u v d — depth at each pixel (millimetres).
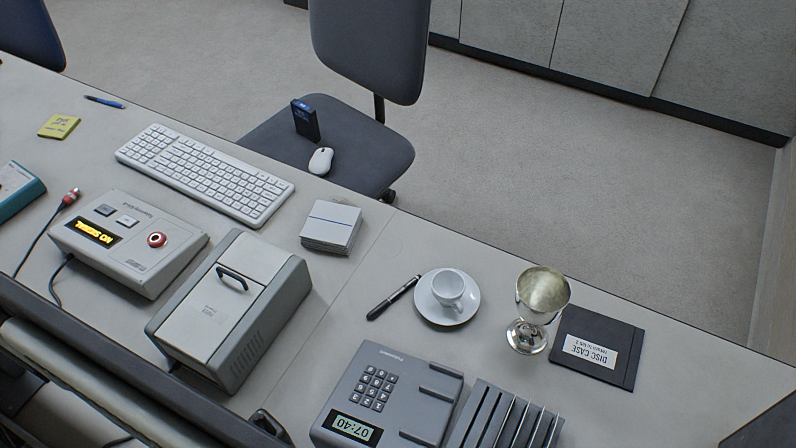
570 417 896
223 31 2934
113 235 1083
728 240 2010
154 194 1222
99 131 1357
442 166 2275
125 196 1176
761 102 2155
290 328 1009
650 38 2173
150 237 1071
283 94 2589
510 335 987
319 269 1088
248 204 1165
